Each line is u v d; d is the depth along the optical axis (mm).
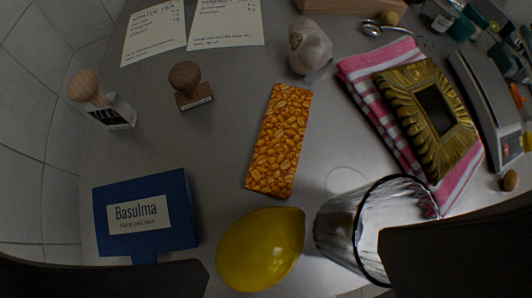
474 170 185
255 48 256
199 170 207
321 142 214
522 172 189
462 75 231
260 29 267
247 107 228
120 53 265
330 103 229
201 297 68
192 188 201
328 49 200
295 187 200
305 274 174
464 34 257
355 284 168
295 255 137
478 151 188
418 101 187
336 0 253
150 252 164
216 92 235
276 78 240
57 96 417
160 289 51
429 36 283
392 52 234
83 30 422
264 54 252
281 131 203
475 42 303
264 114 225
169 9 293
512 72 226
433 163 163
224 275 132
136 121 226
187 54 256
